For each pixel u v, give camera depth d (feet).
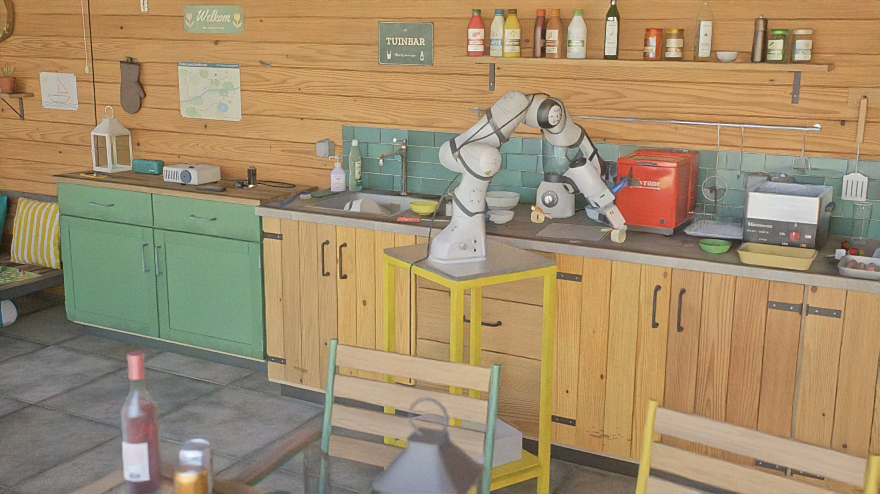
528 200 14.264
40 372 15.758
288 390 14.754
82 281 17.079
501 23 13.677
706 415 11.381
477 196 10.448
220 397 14.756
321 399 14.477
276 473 12.295
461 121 14.579
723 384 11.209
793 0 12.061
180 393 14.905
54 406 14.377
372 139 15.353
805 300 10.648
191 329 16.049
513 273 10.225
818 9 11.947
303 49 15.689
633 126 13.331
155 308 16.324
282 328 14.225
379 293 13.272
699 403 11.393
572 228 12.534
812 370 10.699
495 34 13.738
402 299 13.110
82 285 17.100
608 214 11.534
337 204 14.592
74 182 16.614
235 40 16.313
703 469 6.958
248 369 15.937
